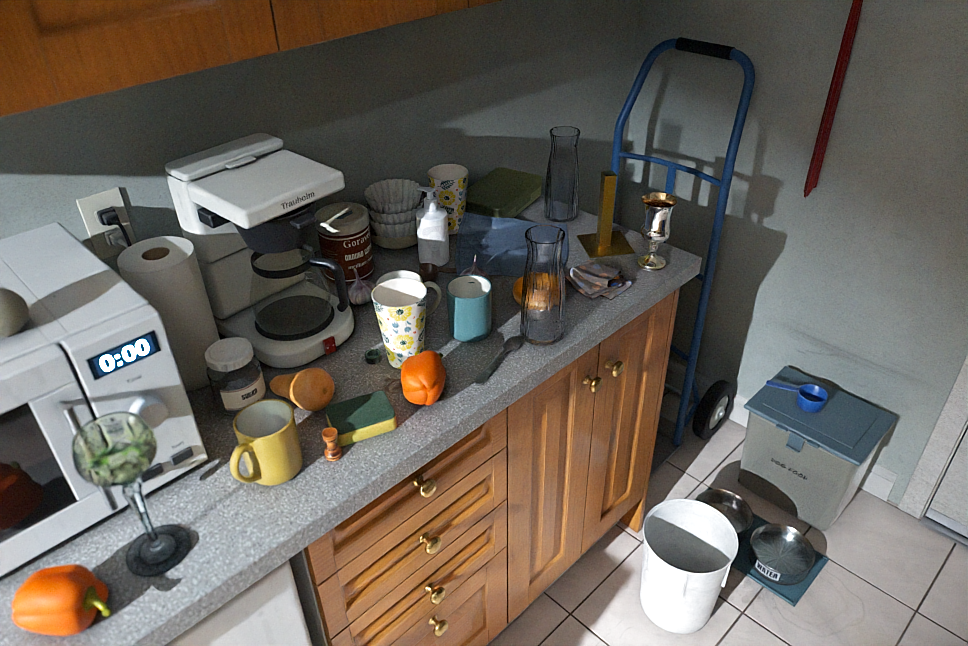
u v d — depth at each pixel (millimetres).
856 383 2065
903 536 2040
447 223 1484
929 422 1958
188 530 967
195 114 1276
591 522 1785
